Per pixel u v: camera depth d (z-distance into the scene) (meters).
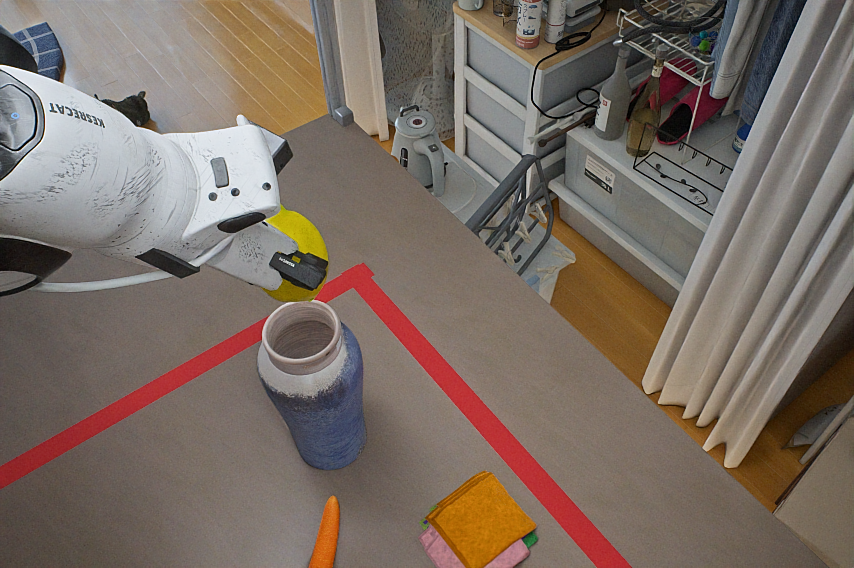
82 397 1.102
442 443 1.039
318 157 1.432
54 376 1.127
